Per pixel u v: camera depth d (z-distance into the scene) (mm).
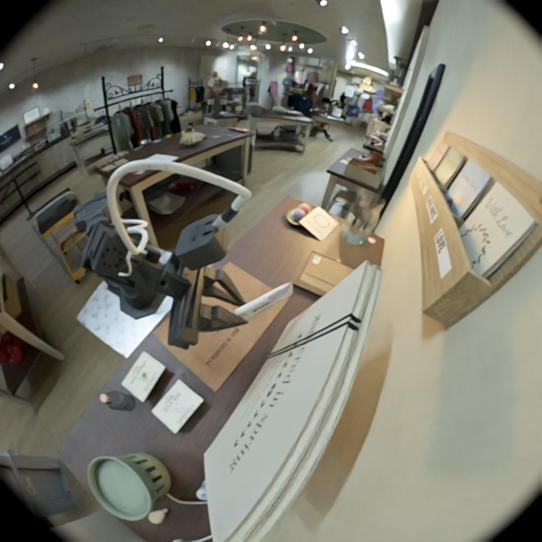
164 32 2528
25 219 1727
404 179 837
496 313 120
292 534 124
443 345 186
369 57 3635
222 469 146
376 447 179
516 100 81
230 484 110
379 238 786
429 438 116
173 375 371
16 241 1413
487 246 147
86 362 955
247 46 5400
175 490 201
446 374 154
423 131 684
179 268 201
